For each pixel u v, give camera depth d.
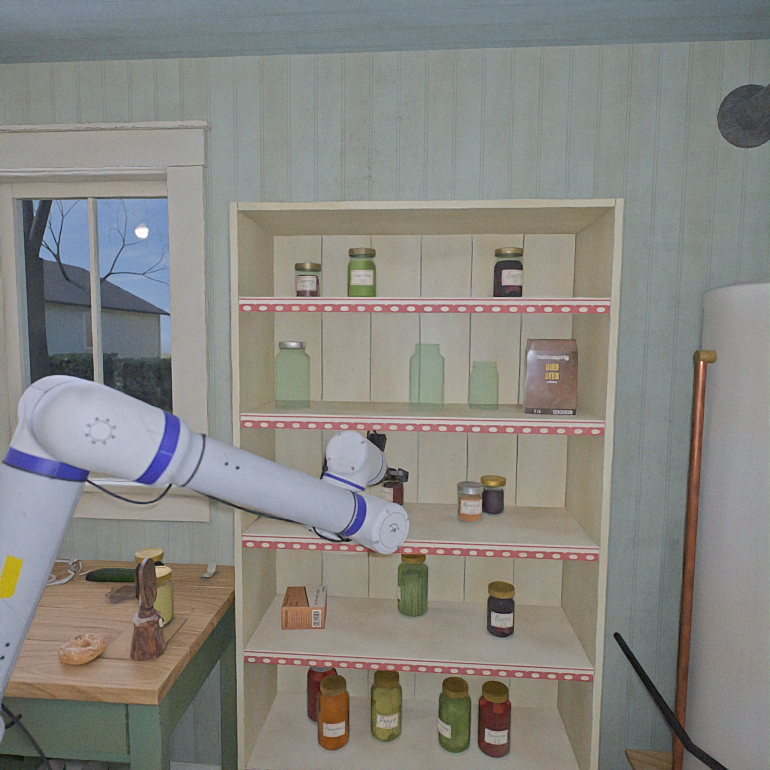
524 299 1.234
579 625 1.419
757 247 1.504
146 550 1.454
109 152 1.597
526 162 1.532
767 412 1.076
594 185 1.523
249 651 1.359
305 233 1.530
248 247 1.351
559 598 1.597
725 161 1.491
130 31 1.446
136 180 1.712
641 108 1.496
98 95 1.609
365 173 1.569
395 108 1.547
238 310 1.286
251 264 1.376
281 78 1.564
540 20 1.380
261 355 1.473
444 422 1.272
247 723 1.401
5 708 0.861
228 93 1.579
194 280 1.612
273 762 1.406
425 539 1.306
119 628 1.304
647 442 1.572
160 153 1.585
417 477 1.633
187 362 1.635
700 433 1.209
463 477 1.588
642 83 1.490
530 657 1.336
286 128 1.575
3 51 1.553
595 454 1.310
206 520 1.678
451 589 1.620
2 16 1.384
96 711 1.134
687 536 1.237
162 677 1.116
